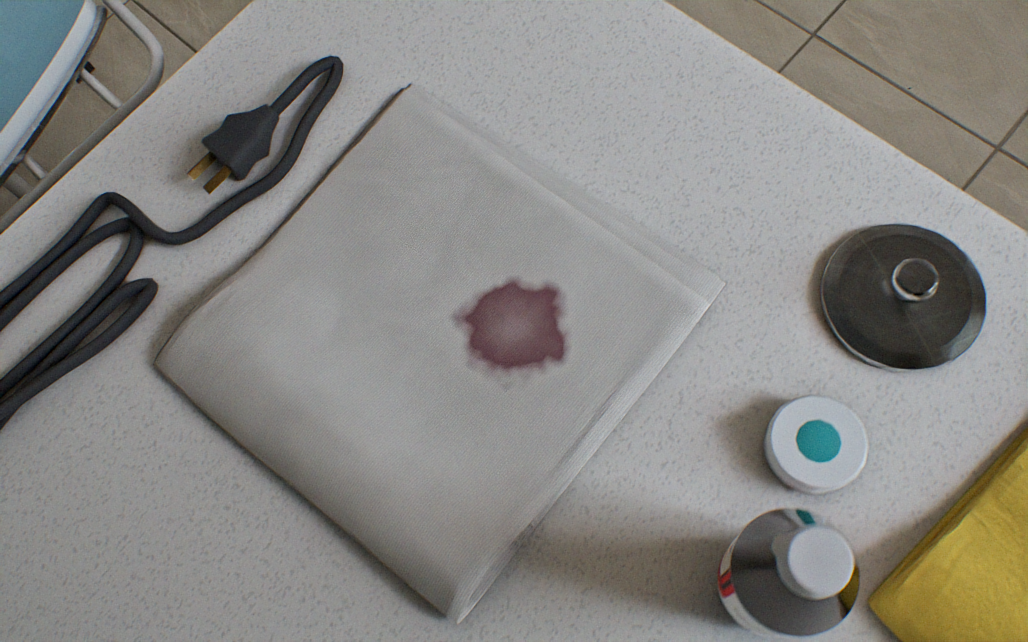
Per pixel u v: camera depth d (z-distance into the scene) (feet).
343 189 1.574
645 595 1.315
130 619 1.387
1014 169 4.621
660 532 1.341
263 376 1.422
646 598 1.313
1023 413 1.338
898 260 1.408
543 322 1.450
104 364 1.531
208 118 1.669
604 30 1.635
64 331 1.537
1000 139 4.681
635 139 1.557
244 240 1.578
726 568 1.130
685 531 1.338
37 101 1.788
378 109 1.634
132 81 5.420
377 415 1.406
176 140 1.661
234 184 1.617
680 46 1.607
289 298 1.493
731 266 1.463
